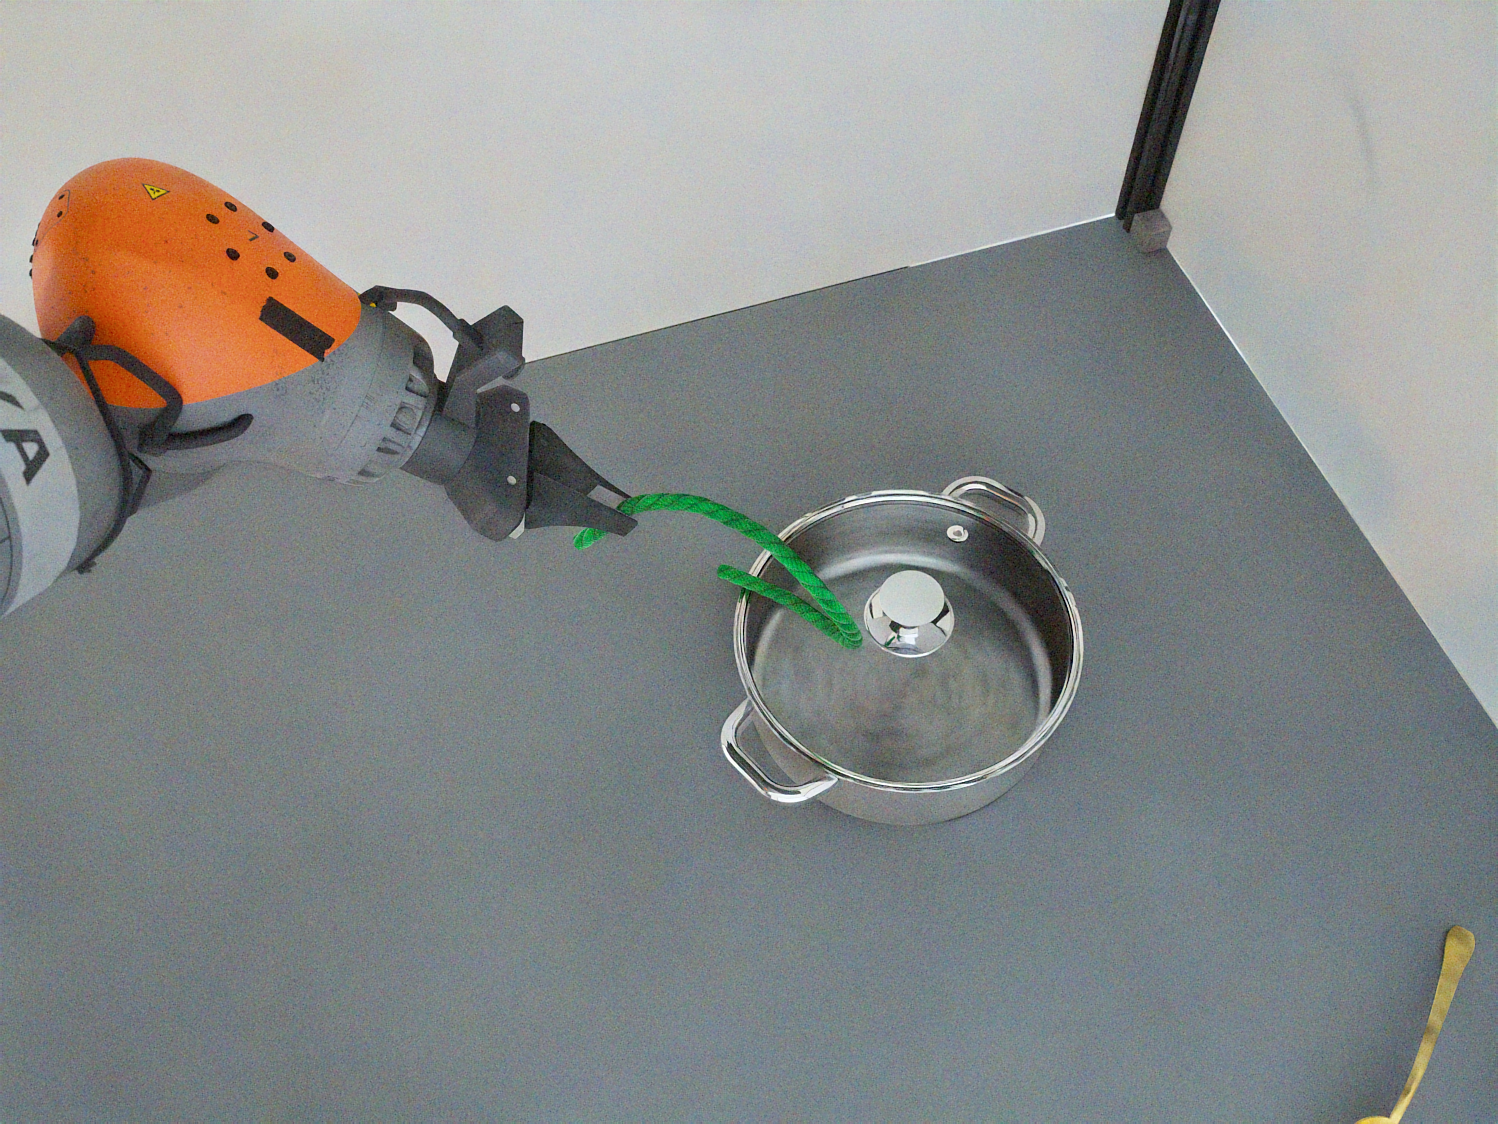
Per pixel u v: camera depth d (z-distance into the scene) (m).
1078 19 1.131
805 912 0.970
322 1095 0.911
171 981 0.956
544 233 1.142
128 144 0.959
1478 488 0.981
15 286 1.026
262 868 1.000
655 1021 0.931
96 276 0.631
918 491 1.056
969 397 1.224
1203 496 1.157
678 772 1.032
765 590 0.995
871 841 0.997
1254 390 1.218
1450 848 0.982
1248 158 1.147
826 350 1.259
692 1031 0.927
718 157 1.133
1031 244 1.326
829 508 1.048
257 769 1.043
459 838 1.008
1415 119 0.940
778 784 0.934
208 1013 0.943
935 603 0.946
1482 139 0.885
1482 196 0.899
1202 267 1.267
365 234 1.086
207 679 1.088
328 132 1.001
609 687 1.073
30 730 1.067
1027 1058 0.911
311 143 1.004
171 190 0.663
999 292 1.293
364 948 0.965
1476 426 0.965
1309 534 1.133
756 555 1.137
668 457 1.196
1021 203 1.292
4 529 0.510
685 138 1.106
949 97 1.157
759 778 0.935
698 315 1.281
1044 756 1.030
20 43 0.878
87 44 0.892
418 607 1.119
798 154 1.157
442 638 1.102
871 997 0.936
